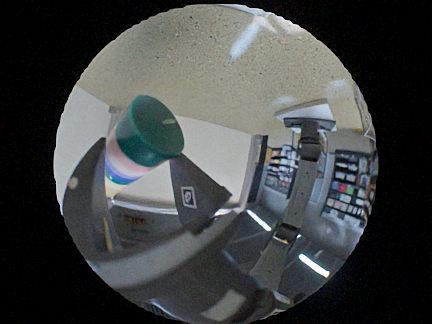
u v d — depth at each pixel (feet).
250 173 2.087
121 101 0.818
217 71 0.502
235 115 1.241
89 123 0.524
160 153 0.191
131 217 4.834
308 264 3.092
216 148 1.851
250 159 2.041
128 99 0.816
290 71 0.316
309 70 0.222
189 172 0.265
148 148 0.168
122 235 4.857
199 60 0.403
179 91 0.792
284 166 12.675
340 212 3.637
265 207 15.418
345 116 0.296
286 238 0.571
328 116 0.441
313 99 0.432
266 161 13.782
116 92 0.579
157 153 0.188
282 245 6.673
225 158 1.943
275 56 0.259
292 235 0.548
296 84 0.395
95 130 0.692
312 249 4.706
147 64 0.363
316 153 0.584
